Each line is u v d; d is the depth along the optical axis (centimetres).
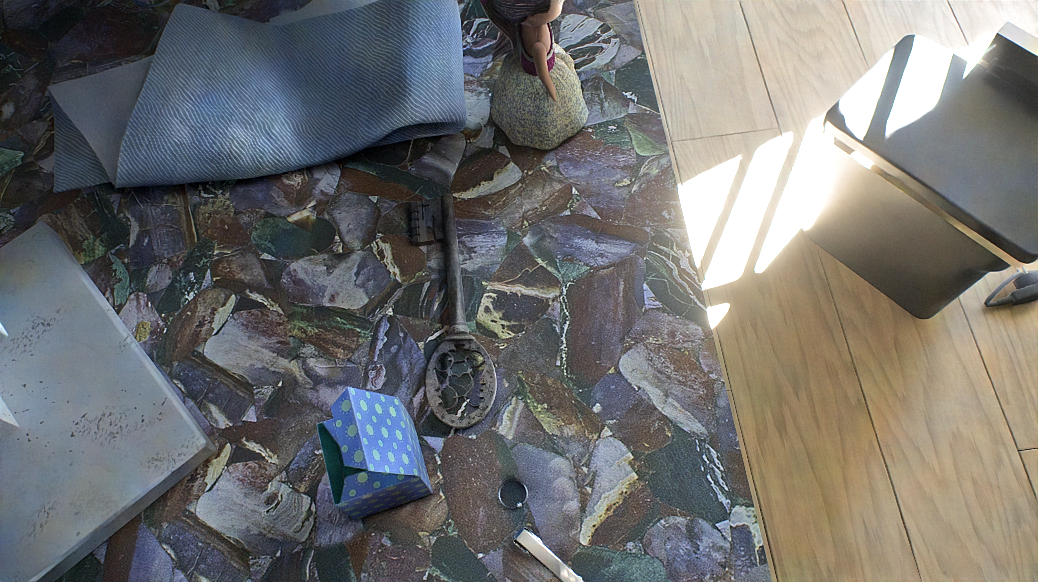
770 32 150.1
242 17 51.4
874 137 102.6
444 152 46.1
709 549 36.2
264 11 51.5
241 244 44.2
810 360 122.4
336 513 37.6
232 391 40.5
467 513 37.4
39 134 48.1
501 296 42.0
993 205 97.5
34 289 41.8
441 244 43.5
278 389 40.4
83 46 51.0
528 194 44.6
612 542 36.5
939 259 109.1
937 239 106.4
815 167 137.0
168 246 44.3
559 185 44.8
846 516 112.4
